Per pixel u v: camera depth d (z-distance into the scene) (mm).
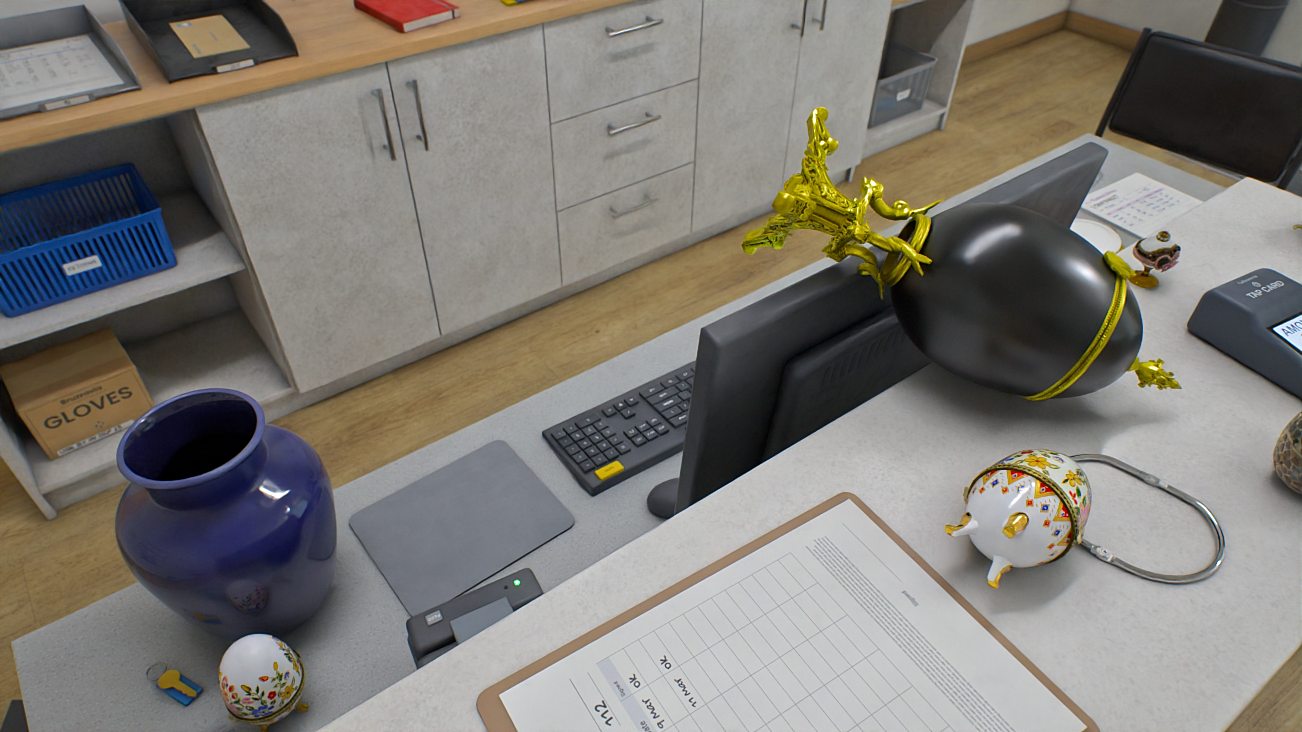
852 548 626
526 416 1238
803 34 2551
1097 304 650
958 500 666
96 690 927
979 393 757
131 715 906
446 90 2001
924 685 548
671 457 1180
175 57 1774
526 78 2112
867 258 728
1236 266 904
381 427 2246
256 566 832
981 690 546
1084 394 703
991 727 528
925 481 680
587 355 2467
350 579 1031
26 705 915
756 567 613
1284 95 2043
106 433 2075
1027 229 658
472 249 2297
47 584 1888
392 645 966
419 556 1051
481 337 2525
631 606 594
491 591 875
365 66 1857
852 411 739
